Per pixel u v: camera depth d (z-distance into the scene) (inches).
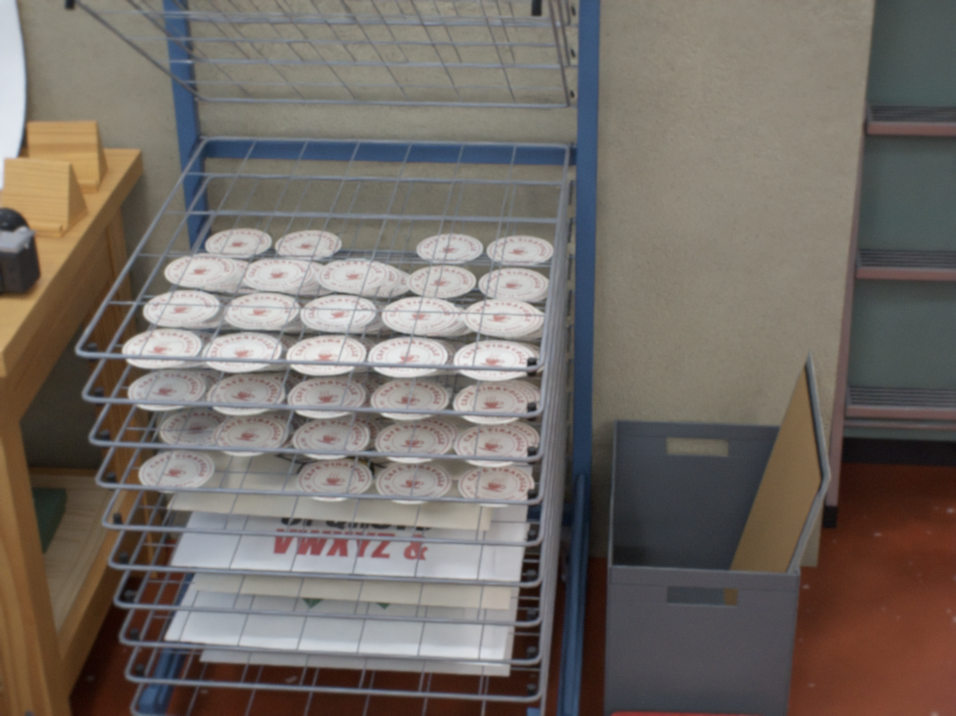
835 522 117.12
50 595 100.68
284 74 99.80
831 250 102.07
